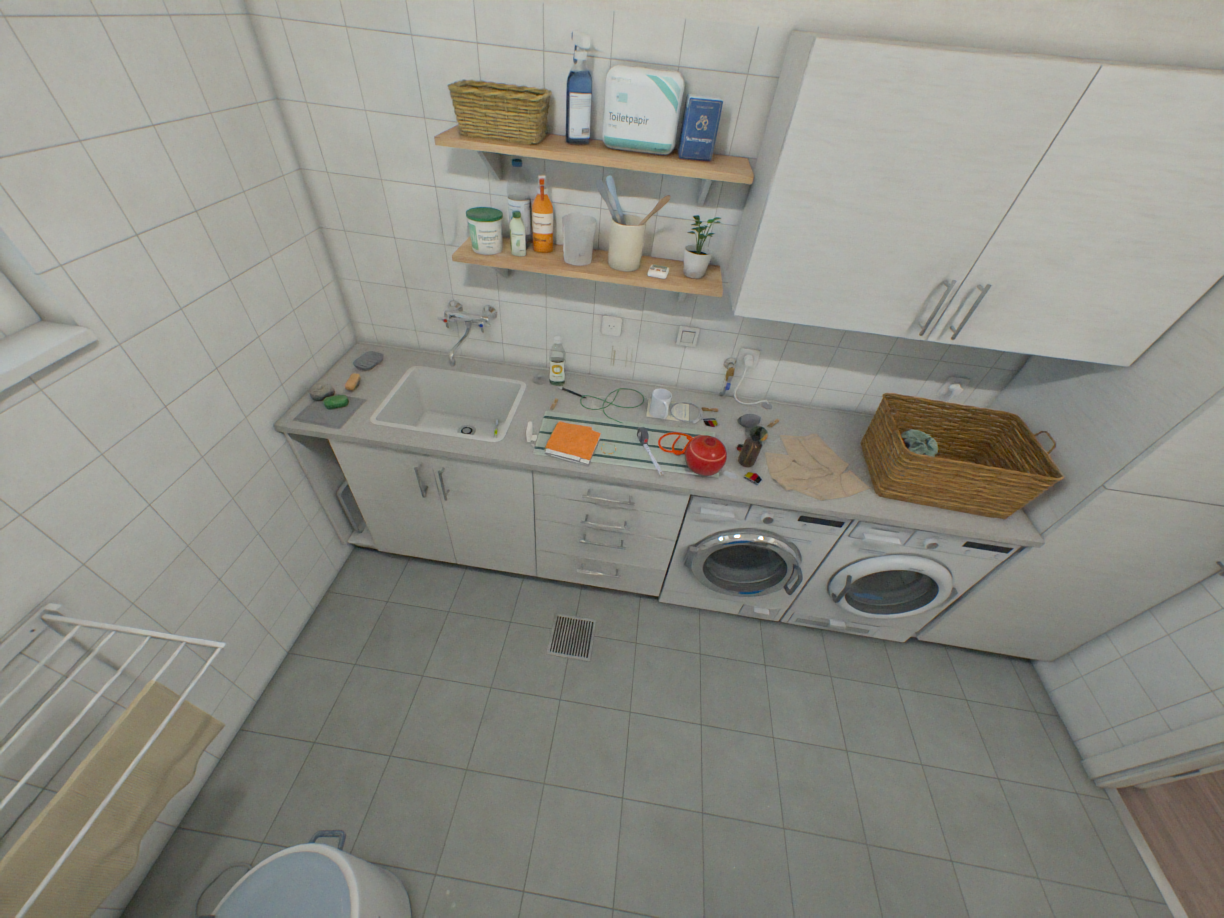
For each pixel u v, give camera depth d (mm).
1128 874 1736
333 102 1556
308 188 1756
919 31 1263
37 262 1030
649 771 1837
